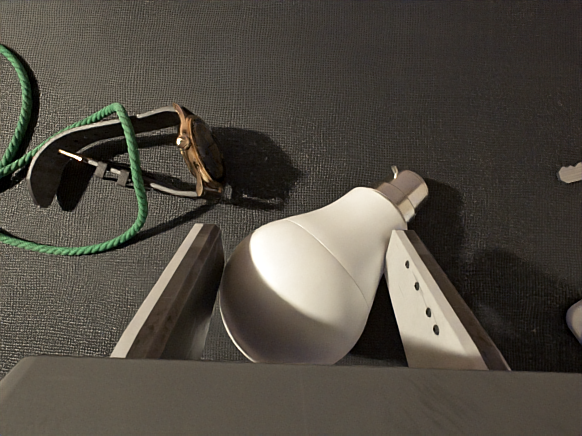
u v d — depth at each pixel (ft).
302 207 0.504
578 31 0.514
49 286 0.507
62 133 0.464
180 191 0.433
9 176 0.527
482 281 0.483
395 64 0.520
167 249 0.506
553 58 0.511
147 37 0.542
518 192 0.493
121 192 0.518
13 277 0.511
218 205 0.509
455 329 0.216
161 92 0.531
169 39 0.540
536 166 0.496
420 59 0.519
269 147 0.515
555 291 0.477
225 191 0.511
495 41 0.517
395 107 0.513
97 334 0.497
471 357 0.197
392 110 0.513
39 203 0.487
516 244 0.486
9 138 0.534
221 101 0.526
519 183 0.494
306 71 0.525
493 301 0.479
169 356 0.214
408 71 0.518
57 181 0.517
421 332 0.267
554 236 0.485
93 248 0.496
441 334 0.231
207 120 0.523
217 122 0.522
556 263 0.481
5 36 0.552
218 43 0.536
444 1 0.527
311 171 0.509
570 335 0.471
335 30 0.530
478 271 0.484
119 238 0.494
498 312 0.478
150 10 0.546
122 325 0.497
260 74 0.527
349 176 0.506
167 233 0.508
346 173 0.506
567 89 0.505
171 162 0.519
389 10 0.529
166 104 0.529
